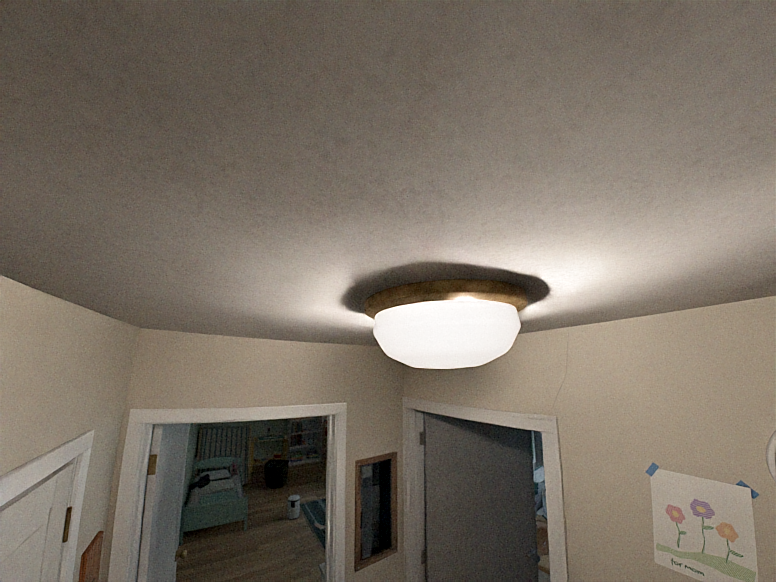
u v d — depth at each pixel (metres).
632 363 0.691
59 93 0.079
